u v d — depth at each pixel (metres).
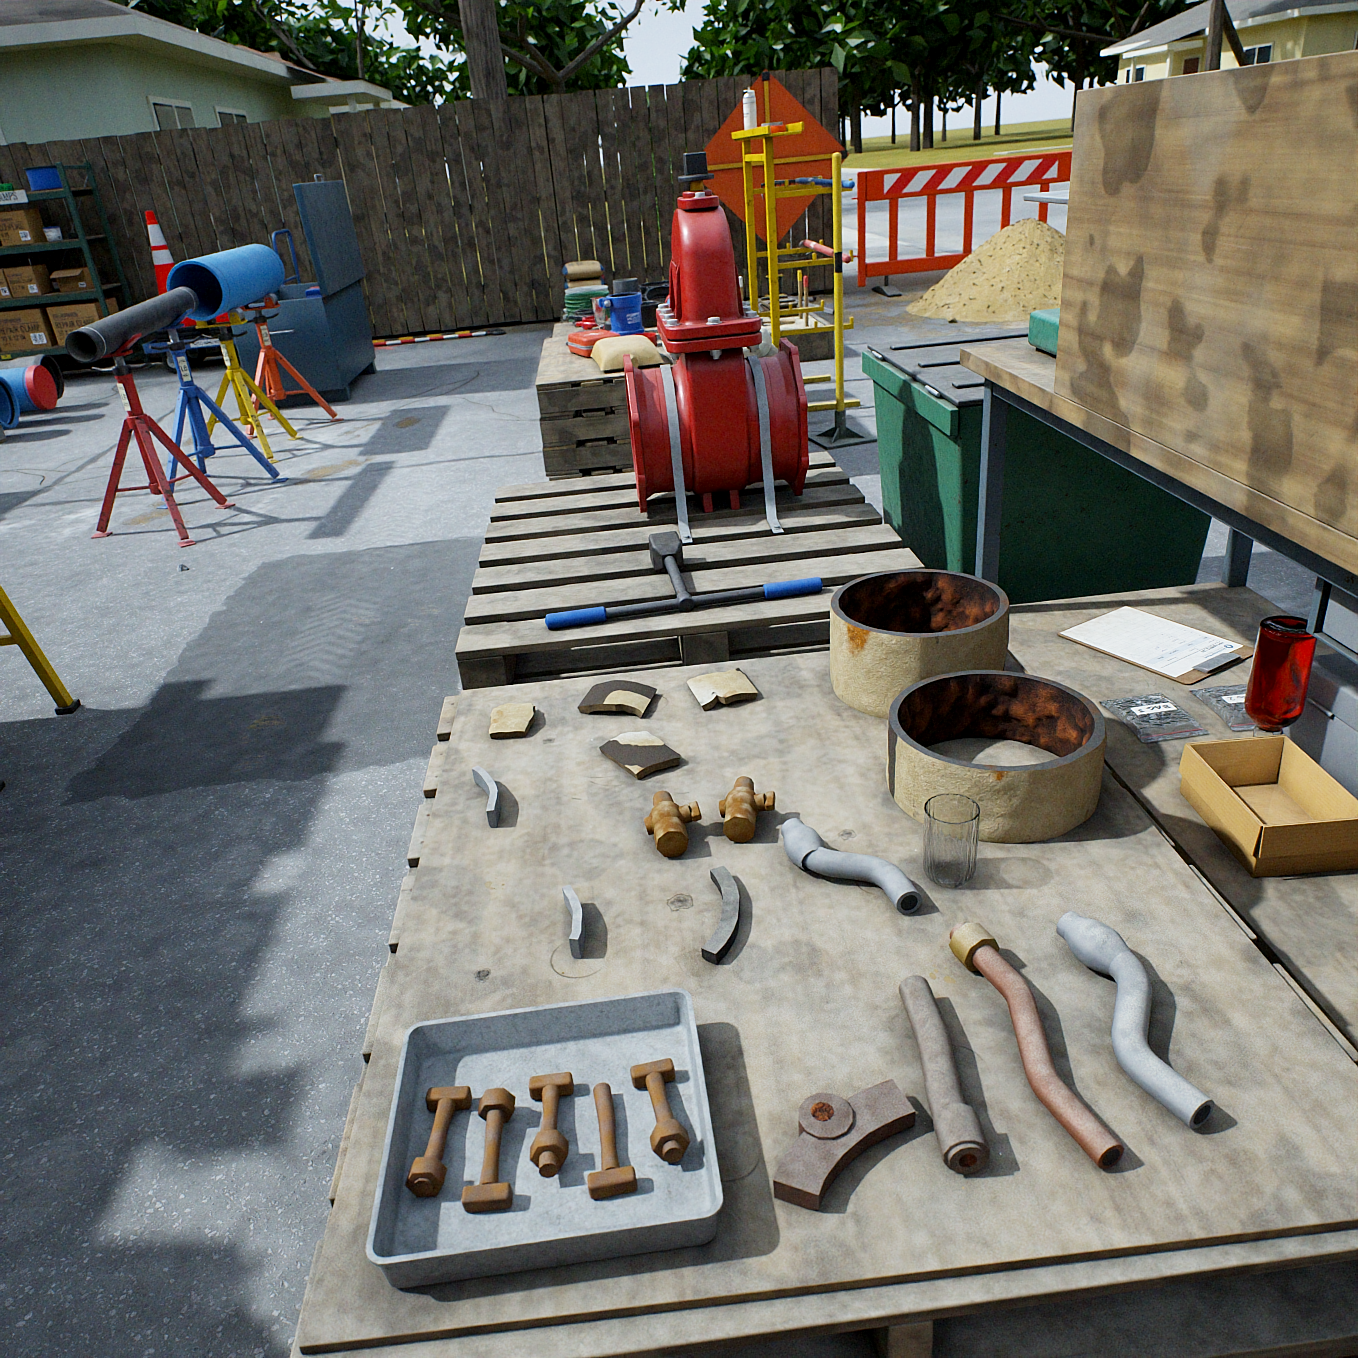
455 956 1.255
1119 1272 0.856
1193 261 1.289
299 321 6.601
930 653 1.596
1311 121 1.054
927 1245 0.878
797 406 2.491
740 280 6.932
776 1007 1.135
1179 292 1.327
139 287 9.002
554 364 4.537
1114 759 1.785
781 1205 0.923
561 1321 0.856
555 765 1.634
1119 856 1.314
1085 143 1.529
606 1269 0.884
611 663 2.264
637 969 1.207
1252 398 1.202
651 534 2.336
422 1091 1.068
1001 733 1.582
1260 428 1.193
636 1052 1.090
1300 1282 0.957
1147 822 1.371
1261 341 1.174
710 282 2.347
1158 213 1.355
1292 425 1.137
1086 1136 0.931
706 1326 0.846
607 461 4.319
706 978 1.184
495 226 9.005
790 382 2.500
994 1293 0.849
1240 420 1.229
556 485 3.014
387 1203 0.921
